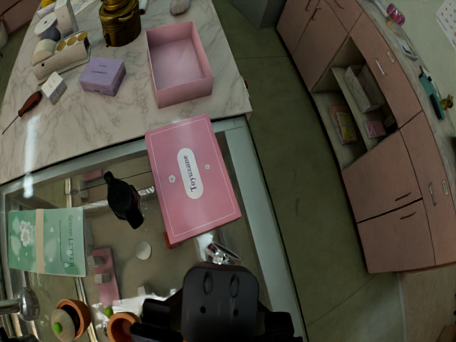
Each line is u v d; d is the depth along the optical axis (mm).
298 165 1491
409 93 787
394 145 953
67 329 198
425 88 743
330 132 1524
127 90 395
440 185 682
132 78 406
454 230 596
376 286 1317
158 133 353
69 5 338
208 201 335
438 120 705
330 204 1449
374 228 1178
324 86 1572
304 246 1319
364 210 1258
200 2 524
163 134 354
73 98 366
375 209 1158
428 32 778
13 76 344
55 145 329
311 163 1519
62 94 363
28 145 312
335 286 1268
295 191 1425
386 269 1079
